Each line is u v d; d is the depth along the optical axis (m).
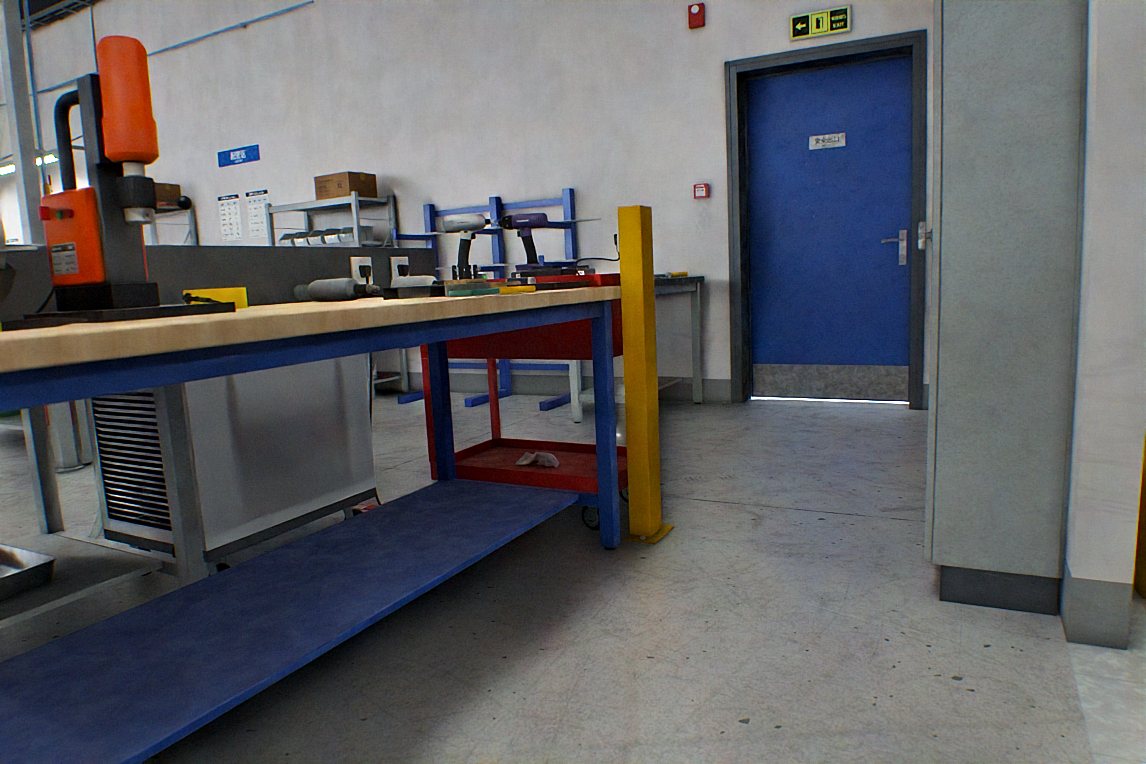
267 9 6.432
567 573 2.269
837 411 4.567
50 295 1.452
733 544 2.441
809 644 1.764
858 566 2.207
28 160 3.726
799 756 1.355
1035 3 1.649
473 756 1.404
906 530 2.482
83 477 3.762
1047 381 1.758
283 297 2.085
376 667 1.753
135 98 1.231
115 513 2.373
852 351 4.815
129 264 1.325
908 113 4.447
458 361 6.044
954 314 1.831
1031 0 1.652
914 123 4.259
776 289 4.981
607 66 5.075
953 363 1.849
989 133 1.734
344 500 2.568
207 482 2.094
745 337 5.021
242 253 1.961
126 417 2.194
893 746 1.366
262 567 1.931
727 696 1.565
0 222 1.183
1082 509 1.643
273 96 6.550
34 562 1.928
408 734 1.482
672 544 2.469
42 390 0.914
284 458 2.335
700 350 5.007
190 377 1.096
